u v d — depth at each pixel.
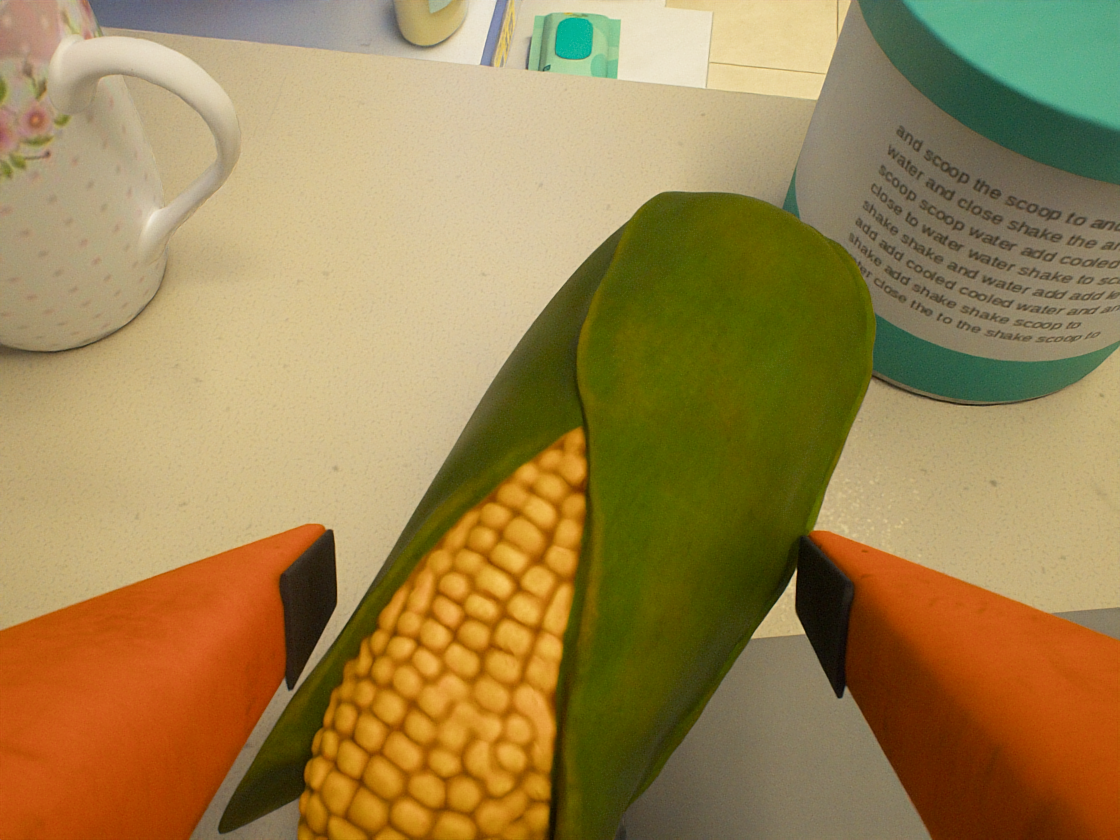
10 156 0.177
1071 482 0.224
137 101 0.286
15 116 0.173
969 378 0.222
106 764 0.072
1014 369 0.216
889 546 0.216
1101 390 0.237
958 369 0.219
